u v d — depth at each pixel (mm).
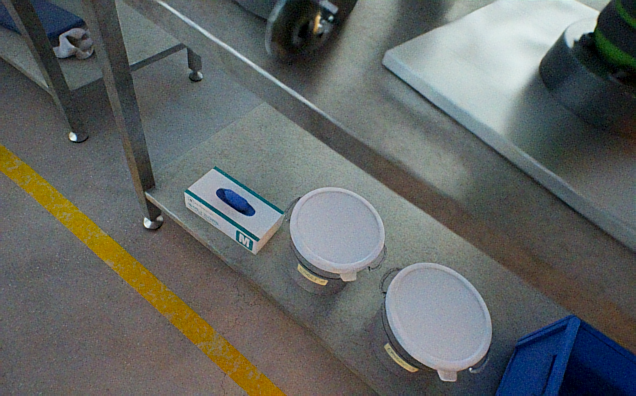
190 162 1164
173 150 1429
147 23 1501
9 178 1237
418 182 395
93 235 1182
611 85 439
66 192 1247
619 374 886
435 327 804
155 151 1410
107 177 1308
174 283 1147
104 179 1301
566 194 404
